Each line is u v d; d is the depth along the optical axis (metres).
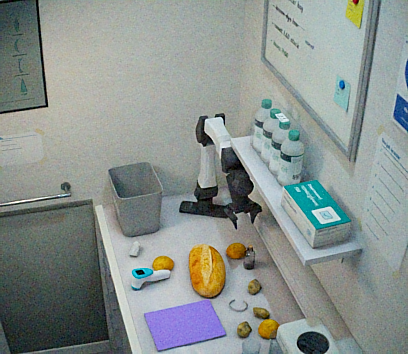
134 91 2.272
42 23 2.017
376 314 1.558
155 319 1.992
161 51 2.212
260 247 2.322
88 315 2.848
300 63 1.793
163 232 2.382
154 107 2.335
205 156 2.293
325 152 1.742
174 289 2.126
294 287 1.940
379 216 1.485
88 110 2.260
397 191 1.386
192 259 2.165
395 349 1.473
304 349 1.583
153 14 2.121
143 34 2.154
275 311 2.047
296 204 1.642
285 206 1.714
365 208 1.551
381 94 1.394
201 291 2.076
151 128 2.383
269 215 2.177
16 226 2.449
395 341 1.470
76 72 2.160
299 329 1.639
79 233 2.562
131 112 2.318
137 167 2.425
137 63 2.212
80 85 2.194
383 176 1.441
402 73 1.285
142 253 2.277
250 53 2.223
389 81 1.350
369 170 1.507
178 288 2.131
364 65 1.417
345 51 1.512
